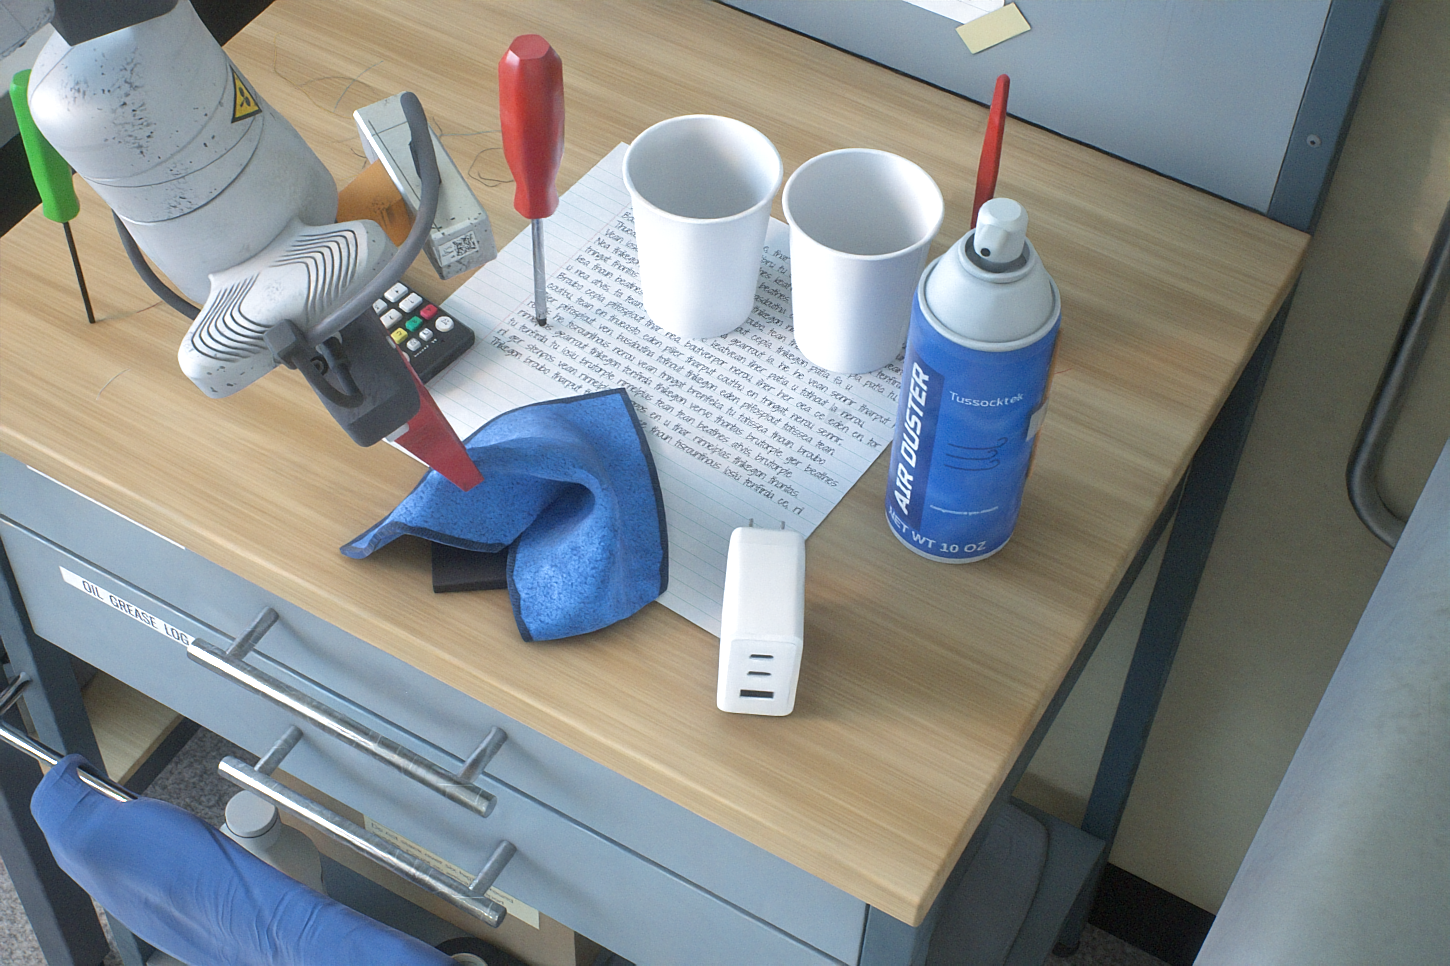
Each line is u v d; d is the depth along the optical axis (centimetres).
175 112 77.6
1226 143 120.5
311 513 106.7
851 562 105.8
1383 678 51.3
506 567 103.9
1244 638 154.6
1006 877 168.6
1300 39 113.6
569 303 116.2
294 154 83.2
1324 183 119.0
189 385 111.8
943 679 101.6
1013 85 125.6
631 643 102.3
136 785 175.9
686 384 112.7
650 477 108.2
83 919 176.5
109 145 77.5
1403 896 46.9
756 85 128.1
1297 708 156.8
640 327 115.2
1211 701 161.3
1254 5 113.6
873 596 104.5
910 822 96.6
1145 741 163.9
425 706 110.6
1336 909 46.8
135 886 131.2
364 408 86.3
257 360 81.4
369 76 127.5
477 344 114.1
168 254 82.6
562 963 160.5
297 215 83.3
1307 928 46.6
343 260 80.9
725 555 105.7
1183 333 116.2
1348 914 46.6
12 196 137.5
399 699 111.6
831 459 109.8
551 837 113.3
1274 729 159.7
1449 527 54.4
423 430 95.0
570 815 110.5
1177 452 110.9
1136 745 161.9
